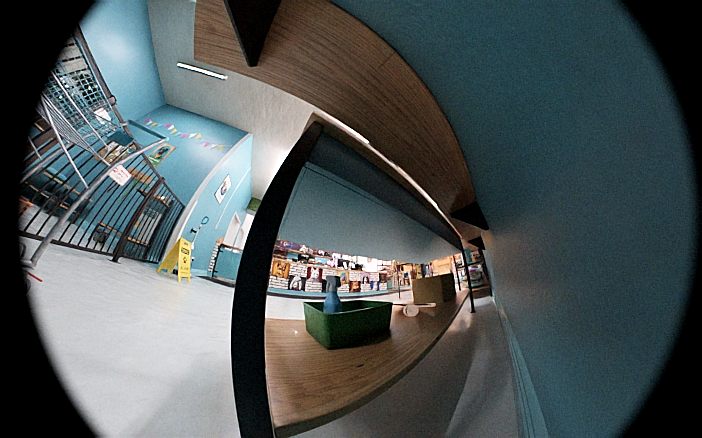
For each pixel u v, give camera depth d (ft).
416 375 0.779
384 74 0.491
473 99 0.251
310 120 0.775
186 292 1.357
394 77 0.502
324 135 0.853
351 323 0.917
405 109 0.698
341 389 0.286
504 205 0.523
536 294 0.217
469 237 3.343
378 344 0.817
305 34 0.232
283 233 1.576
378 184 1.052
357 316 0.982
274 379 0.252
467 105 0.321
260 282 0.272
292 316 3.310
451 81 0.275
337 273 12.942
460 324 1.880
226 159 5.085
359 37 0.284
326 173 0.730
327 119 0.805
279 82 0.463
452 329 1.788
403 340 0.838
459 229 2.673
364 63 0.432
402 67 0.435
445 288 2.343
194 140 3.337
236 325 0.170
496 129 0.249
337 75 0.497
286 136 7.827
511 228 0.506
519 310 0.424
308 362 0.485
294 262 10.515
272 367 0.336
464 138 0.657
